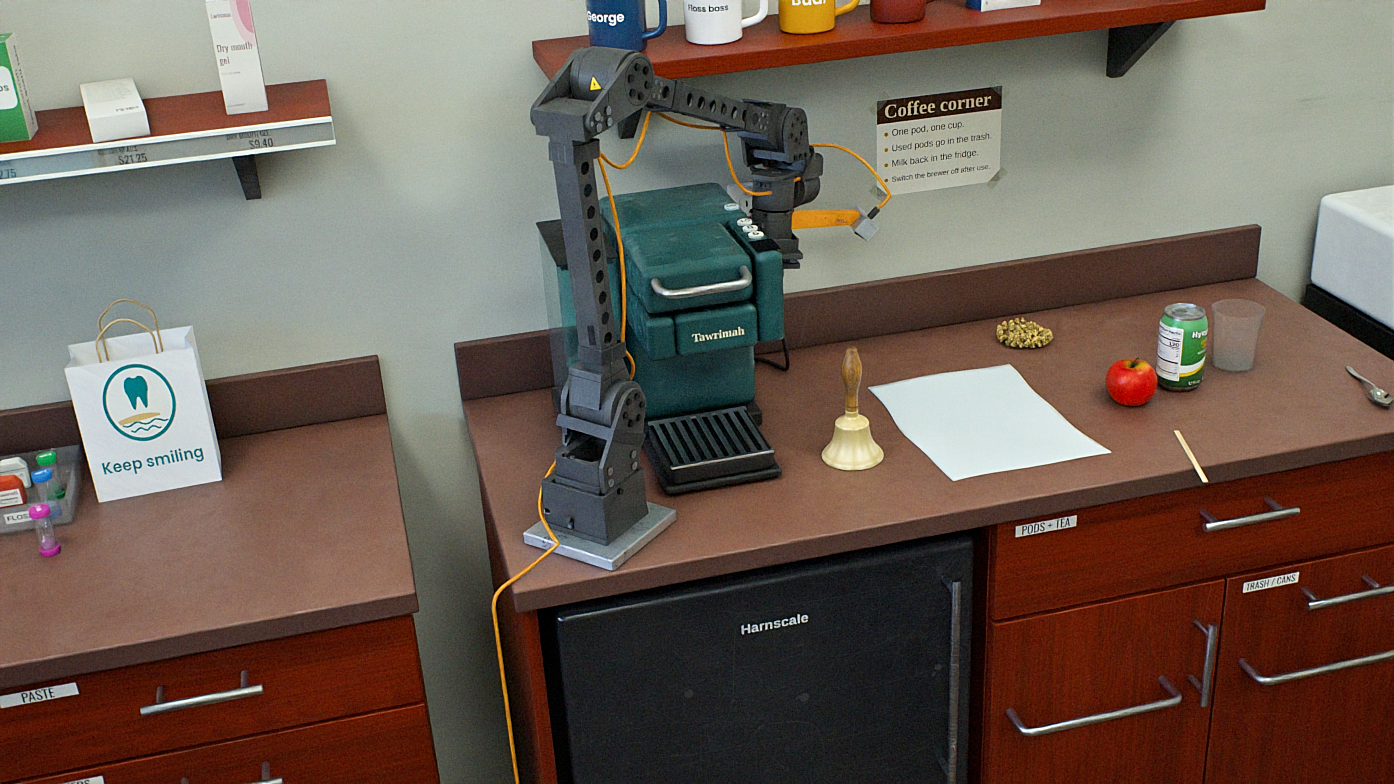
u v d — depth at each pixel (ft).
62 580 6.146
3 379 6.899
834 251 7.676
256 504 6.625
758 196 6.836
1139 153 7.880
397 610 5.948
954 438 6.819
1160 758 7.220
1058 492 6.355
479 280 7.270
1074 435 6.780
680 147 7.246
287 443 7.136
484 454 6.930
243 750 6.098
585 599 5.988
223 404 7.142
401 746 6.278
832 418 7.066
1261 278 8.396
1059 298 8.049
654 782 6.557
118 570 6.192
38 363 6.909
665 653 6.291
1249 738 7.314
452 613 7.993
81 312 6.862
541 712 6.298
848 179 7.531
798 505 6.368
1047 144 7.726
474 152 7.008
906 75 7.381
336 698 6.106
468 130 6.959
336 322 7.179
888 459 6.684
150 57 6.489
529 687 6.366
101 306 6.873
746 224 6.473
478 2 6.734
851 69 7.298
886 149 7.513
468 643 8.093
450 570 7.883
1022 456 6.633
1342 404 6.919
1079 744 7.051
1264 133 8.017
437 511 7.723
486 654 8.150
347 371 7.227
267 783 6.025
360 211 6.989
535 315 7.416
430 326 7.304
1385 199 7.984
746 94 7.219
